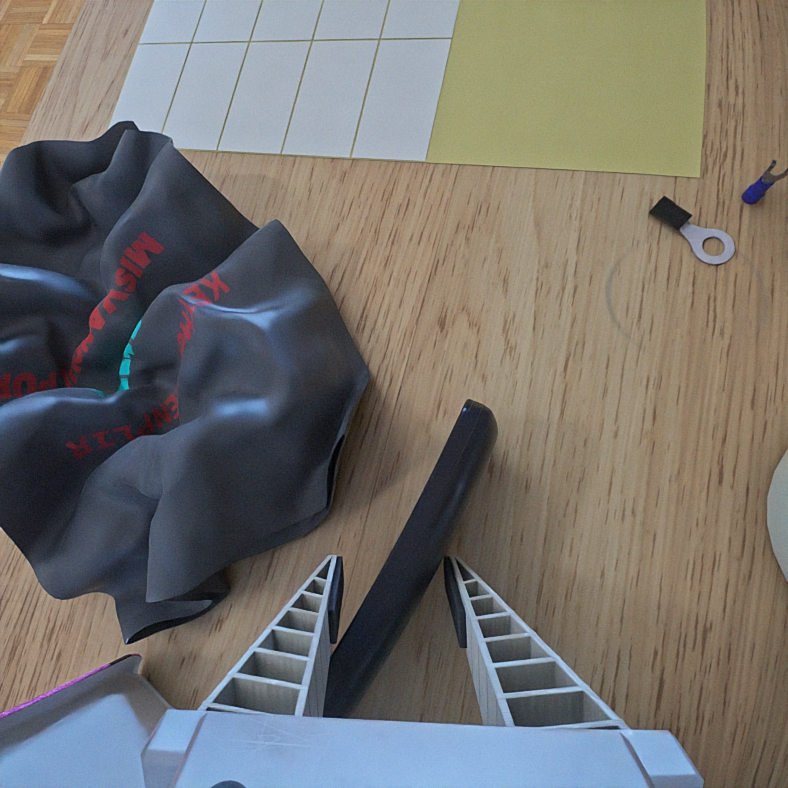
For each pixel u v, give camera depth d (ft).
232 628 0.654
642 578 0.563
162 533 0.532
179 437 0.540
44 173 0.810
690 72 0.685
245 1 0.909
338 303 0.728
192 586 0.544
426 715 0.580
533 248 0.679
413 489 0.642
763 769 0.493
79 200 0.820
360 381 0.674
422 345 0.683
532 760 0.206
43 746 0.478
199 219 0.704
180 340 0.675
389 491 0.648
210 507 0.547
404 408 0.669
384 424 0.670
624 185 0.671
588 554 0.580
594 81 0.715
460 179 0.728
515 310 0.665
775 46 0.666
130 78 0.931
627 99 0.697
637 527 0.575
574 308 0.648
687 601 0.548
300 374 0.582
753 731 0.505
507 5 0.778
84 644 0.696
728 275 0.615
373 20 0.830
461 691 0.578
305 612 0.440
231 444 0.561
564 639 0.566
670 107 0.680
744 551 0.546
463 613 0.441
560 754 0.207
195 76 0.894
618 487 0.589
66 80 0.974
